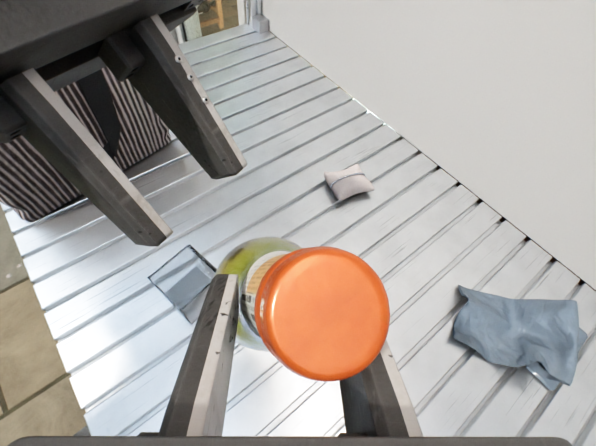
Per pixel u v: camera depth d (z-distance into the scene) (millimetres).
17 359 1136
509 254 653
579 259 605
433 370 513
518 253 642
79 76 124
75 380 469
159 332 513
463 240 649
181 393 69
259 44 972
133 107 600
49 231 593
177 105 120
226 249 599
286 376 492
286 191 682
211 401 71
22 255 565
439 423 474
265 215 647
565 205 577
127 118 603
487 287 597
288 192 681
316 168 723
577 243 593
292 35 939
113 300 534
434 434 466
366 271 70
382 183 713
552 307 527
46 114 87
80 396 459
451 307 571
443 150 724
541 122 542
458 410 485
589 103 480
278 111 816
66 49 92
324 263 68
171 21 134
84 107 531
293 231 640
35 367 1127
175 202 647
